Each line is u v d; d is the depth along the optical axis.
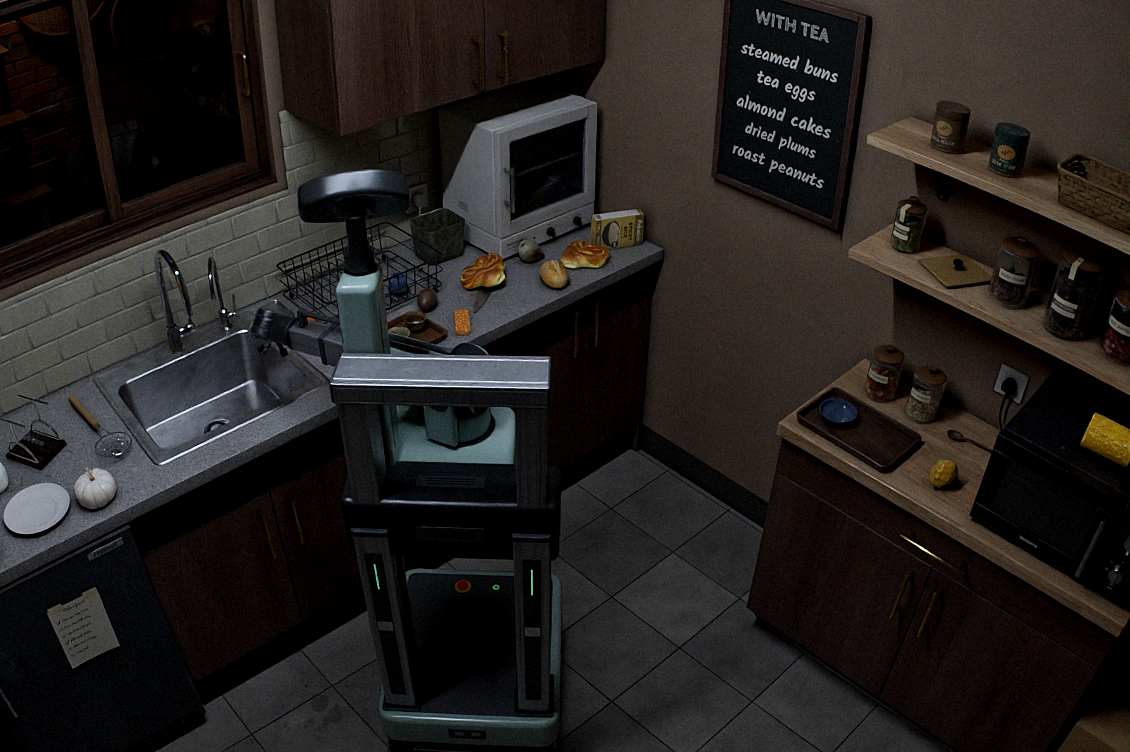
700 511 3.434
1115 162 1.917
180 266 2.638
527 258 3.063
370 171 1.782
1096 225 1.817
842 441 2.373
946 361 2.513
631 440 3.699
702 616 3.027
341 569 2.815
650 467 3.633
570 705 2.740
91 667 2.221
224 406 2.735
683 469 3.571
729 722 2.683
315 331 2.283
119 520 2.119
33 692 2.109
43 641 2.079
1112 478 1.867
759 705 2.728
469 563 3.218
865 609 2.525
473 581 2.805
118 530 2.127
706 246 3.043
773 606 2.821
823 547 2.563
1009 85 2.053
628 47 2.940
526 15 2.721
